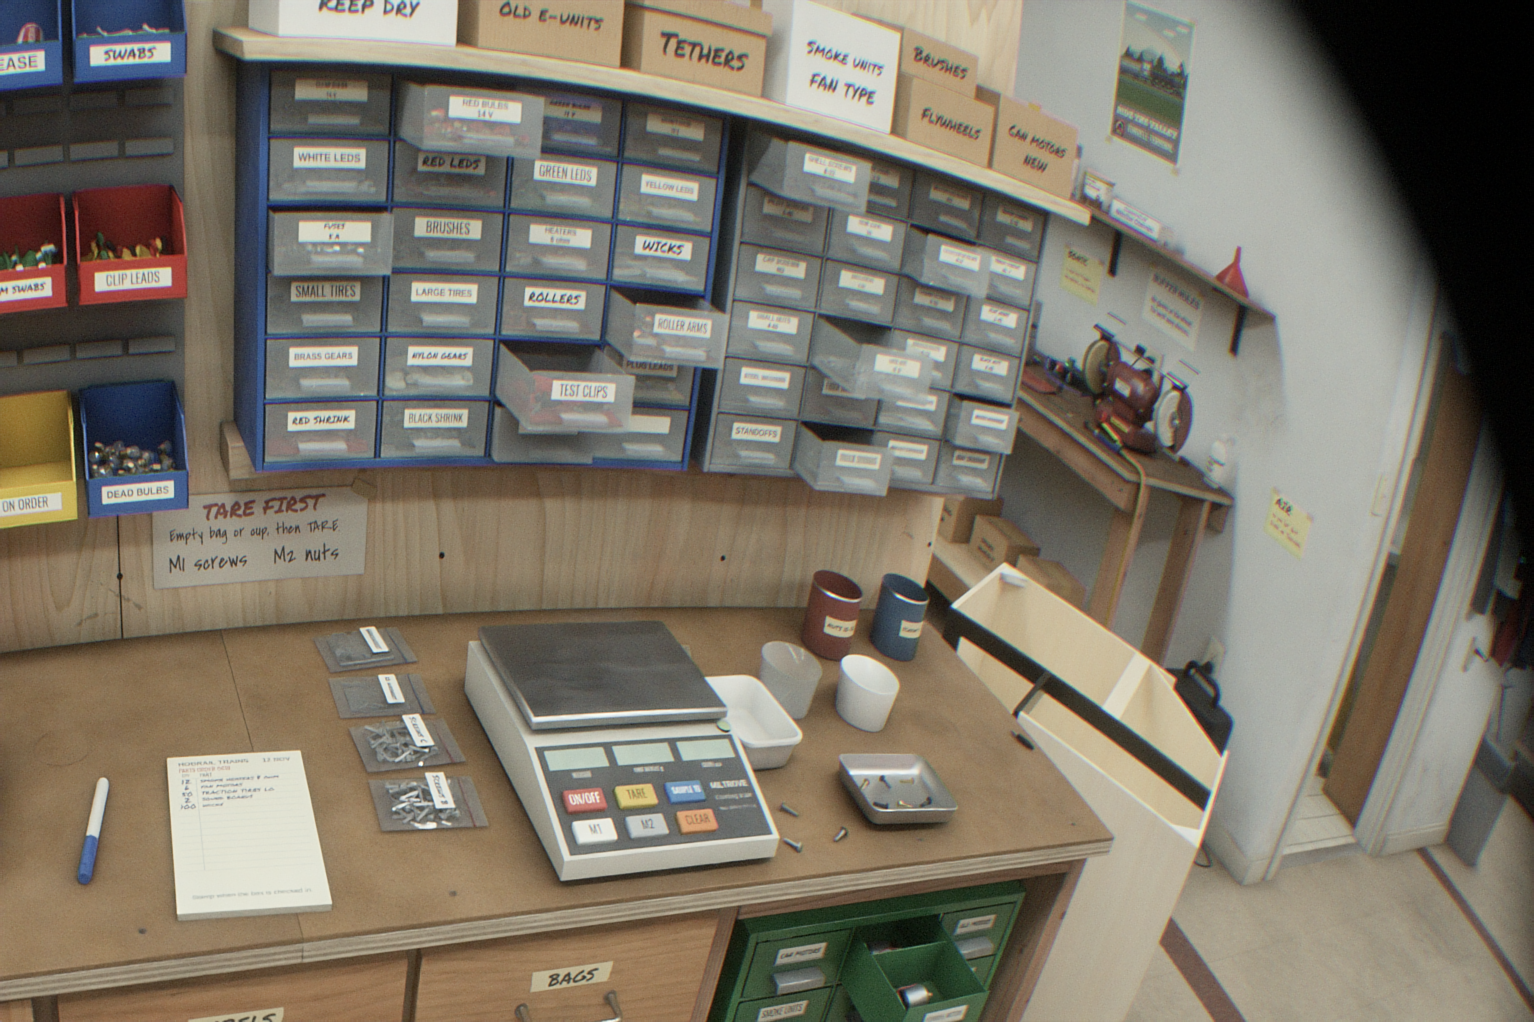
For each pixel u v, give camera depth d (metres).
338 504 1.360
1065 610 2.277
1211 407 2.533
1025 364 3.057
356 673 1.359
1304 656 2.338
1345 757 3.024
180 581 1.380
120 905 1.078
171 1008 1.080
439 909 1.082
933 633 1.538
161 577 1.372
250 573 1.390
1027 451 3.474
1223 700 2.716
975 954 1.316
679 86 0.939
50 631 1.385
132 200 1.103
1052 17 2.697
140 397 1.230
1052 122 0.990
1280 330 2.160
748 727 1.315
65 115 1.046
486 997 1.149
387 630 1.424
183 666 1.362
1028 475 3.495
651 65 0.949
